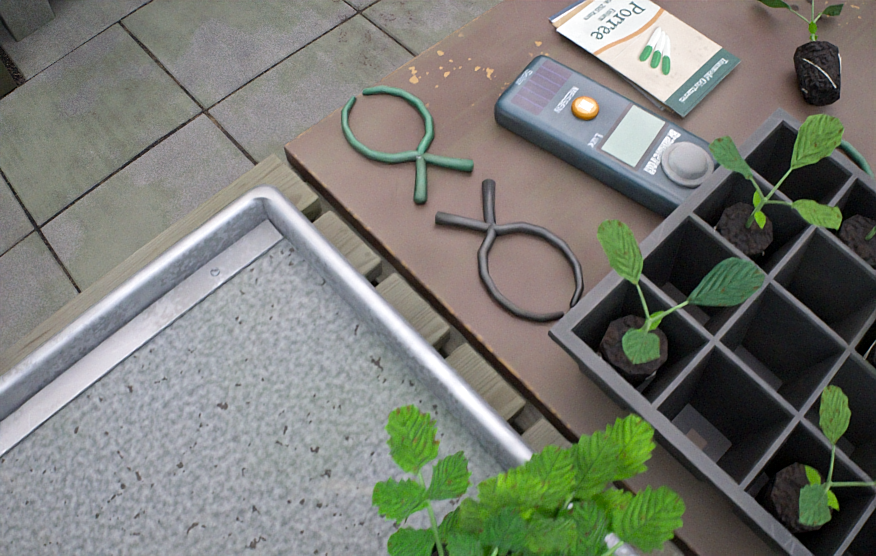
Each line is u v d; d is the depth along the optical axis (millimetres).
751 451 365
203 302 443
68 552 375
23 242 1410
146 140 1516
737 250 398
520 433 438
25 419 407
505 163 494
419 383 418
